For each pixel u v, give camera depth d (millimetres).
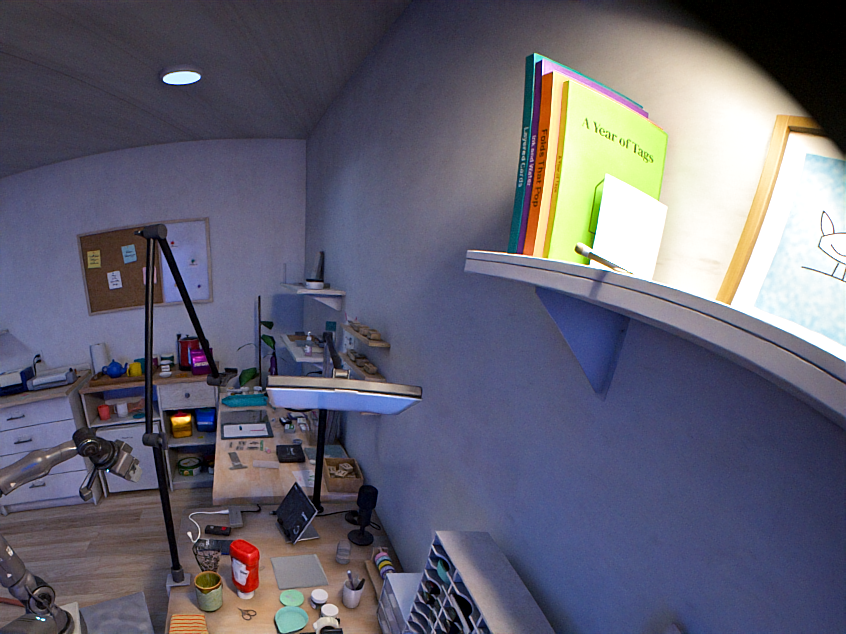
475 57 318
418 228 798
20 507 3035
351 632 1100
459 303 724
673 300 162
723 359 227
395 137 733
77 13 364
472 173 515
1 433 2521
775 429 192
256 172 1824
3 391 2408
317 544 1364
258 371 2879
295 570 1272
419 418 1043
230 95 1041
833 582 158
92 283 2296
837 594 155
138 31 505
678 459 323
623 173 197
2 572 888
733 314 121
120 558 2568
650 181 191
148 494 3107
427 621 838
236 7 429
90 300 2384
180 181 1846
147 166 1747
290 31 550
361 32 520
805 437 162
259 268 2318
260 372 2653
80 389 2482
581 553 520
